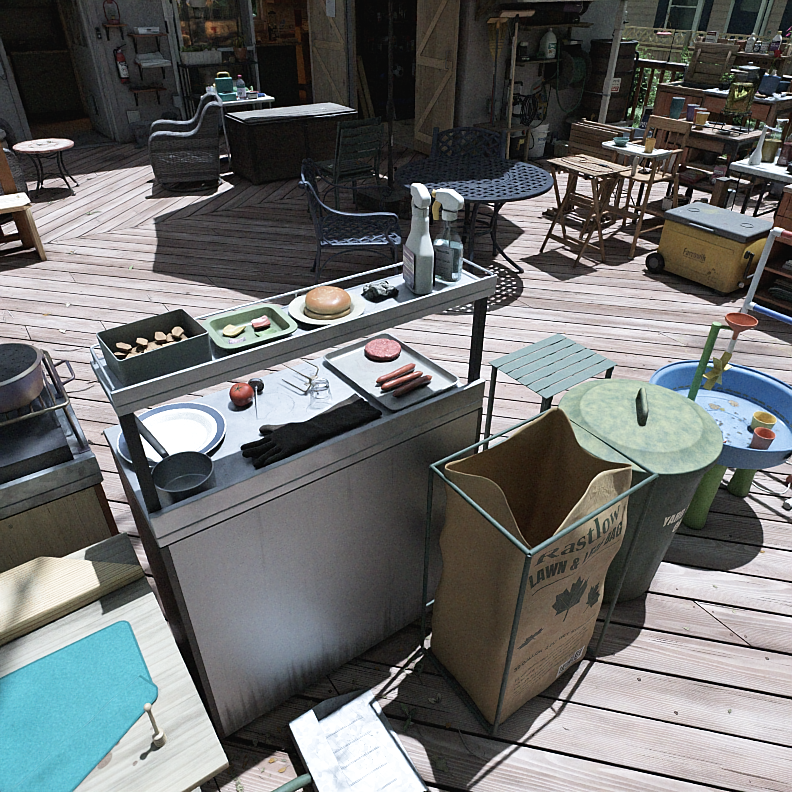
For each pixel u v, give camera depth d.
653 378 2.505
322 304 1.308
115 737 1.024
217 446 1.502
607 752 1.757
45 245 4.976
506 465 1.771
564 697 1.890
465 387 1.617
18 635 1.174
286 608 1.614
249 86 8.248
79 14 7.782
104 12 7.111
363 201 5.799
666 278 4.515
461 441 1.716
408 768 1.715
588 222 5.076
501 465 1.753
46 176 6.644
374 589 1.817
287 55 10.124
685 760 1.740
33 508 1.368
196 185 6.410
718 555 2.357
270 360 1.207
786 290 4.016
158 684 1.103
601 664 1.981
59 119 9.200
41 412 1.377
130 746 1.015
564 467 1.746
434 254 1.415
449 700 1.879
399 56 9.593
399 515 1.712
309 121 6.417
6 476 1.317
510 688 1.699
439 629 1.895
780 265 4.004
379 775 1.699
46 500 1.376
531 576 1.484
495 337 3.763
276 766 1.719
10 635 1.163
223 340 1.253
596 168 4.353
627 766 1.728
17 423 1.426
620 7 6.609
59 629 1.194
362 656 1.998
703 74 6.604
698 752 1.758
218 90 6.543
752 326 2.226
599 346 3.681
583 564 1.576
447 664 1.932
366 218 4.346
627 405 1.953
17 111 7.141
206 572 1.381
